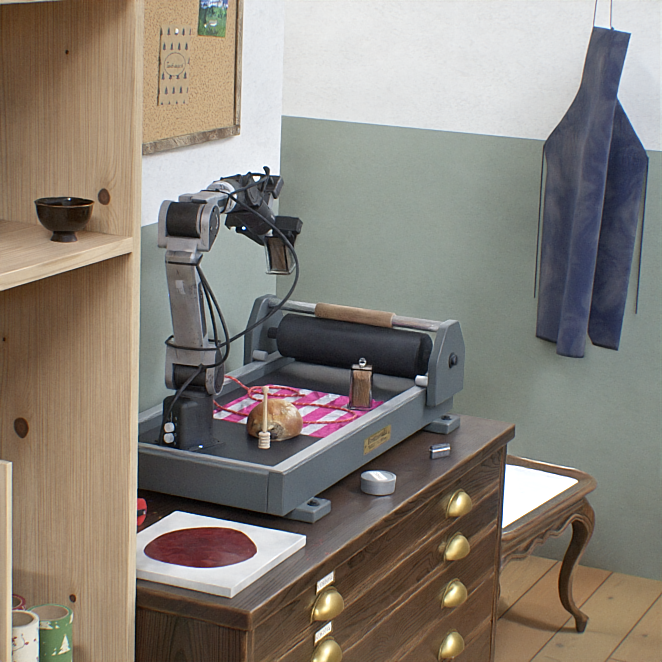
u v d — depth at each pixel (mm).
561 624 4651
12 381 2717
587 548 5055
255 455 3129
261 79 3786
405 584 3240
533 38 4848
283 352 3673
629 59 4747
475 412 5124
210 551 2833
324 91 5141
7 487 2425
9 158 2644
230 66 3632
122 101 2543
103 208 2590
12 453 2742
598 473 4999
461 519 3468
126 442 2648
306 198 5229
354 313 3612
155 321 3514
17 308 2688
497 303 5034
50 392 2690
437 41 4967
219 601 2678
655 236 4804
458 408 5145
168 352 3139
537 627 4626
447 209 5046
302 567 2825
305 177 5218
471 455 3433
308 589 2855
